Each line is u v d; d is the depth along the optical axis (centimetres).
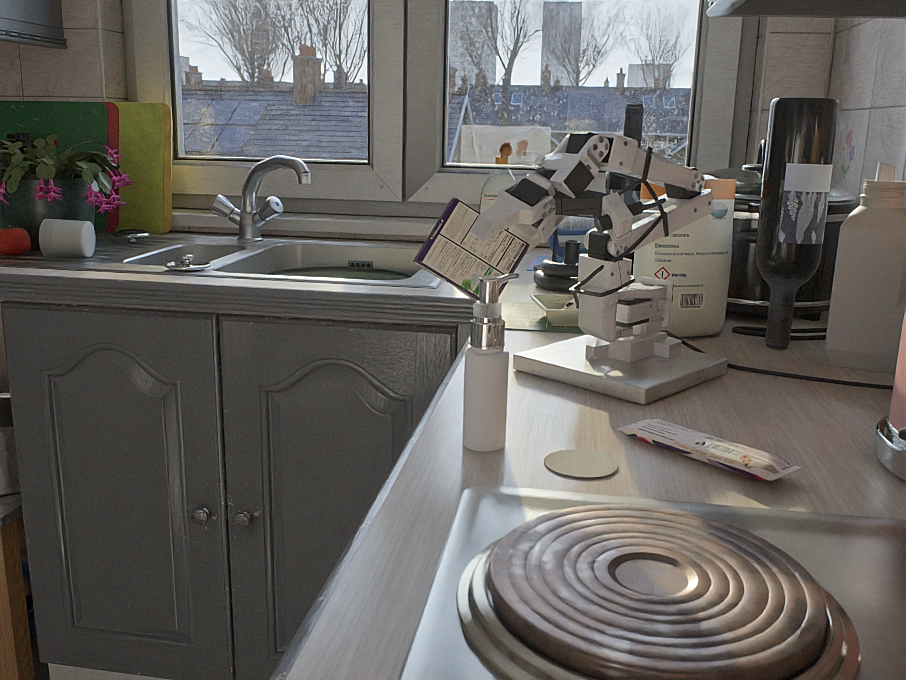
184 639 159.0
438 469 66.9
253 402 144.1
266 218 185.8
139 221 199.9
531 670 40.7
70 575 159.7
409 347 137.5
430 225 192.1
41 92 200.6
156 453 149.5
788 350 105.9
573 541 50.6
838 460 70.5
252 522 149.6
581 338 101.7
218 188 207.3
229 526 150.9
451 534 55.0
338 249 186.8
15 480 166.3
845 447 73.4
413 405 139.8
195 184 208.0
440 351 136.9
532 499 60.6
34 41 184.8
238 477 148.0
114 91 202.7
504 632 43.0
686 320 109.1
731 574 47.2
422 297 134.0
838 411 83.0
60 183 170.9
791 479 66.4
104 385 147.9
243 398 144.3
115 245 181.0
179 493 151.7
